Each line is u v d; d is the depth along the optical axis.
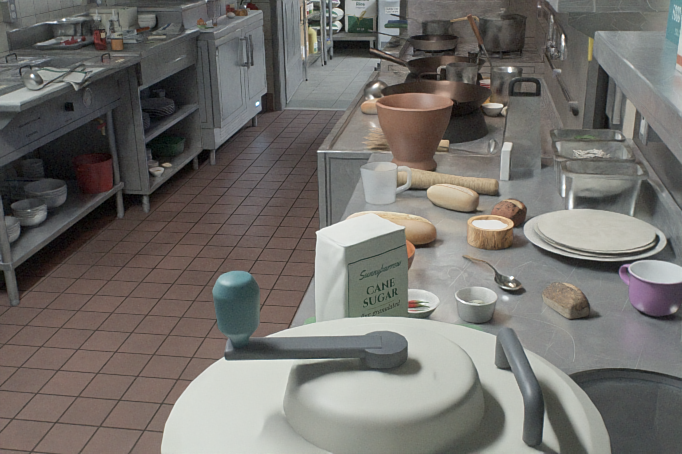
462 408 0.539
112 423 2.557
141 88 4.187
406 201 1.818
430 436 0.524
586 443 0.551
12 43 4.176
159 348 3.006
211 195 4.693
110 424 2.552
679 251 1.473
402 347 0.565
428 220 1.700
